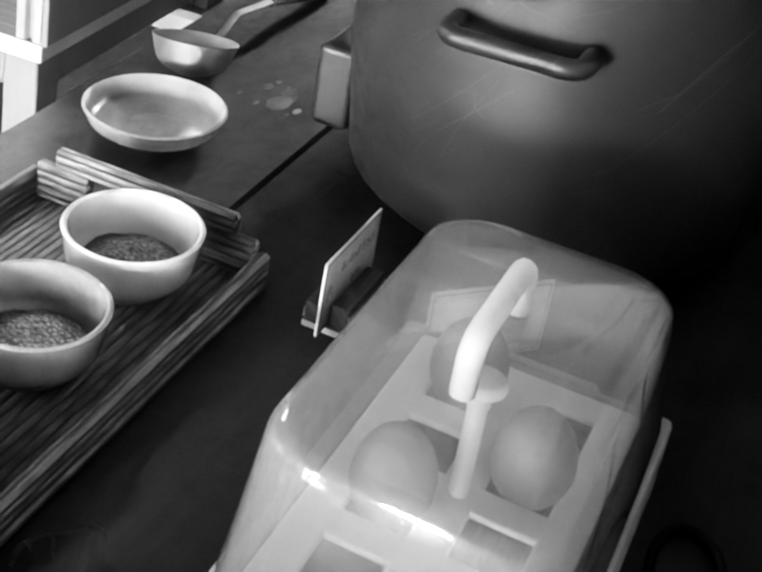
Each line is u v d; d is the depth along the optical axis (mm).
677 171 895
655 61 859
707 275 1023
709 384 899
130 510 738
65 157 982
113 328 872
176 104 1155
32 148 1088
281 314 918
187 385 840
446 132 929
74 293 841
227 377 851
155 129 1120
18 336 804
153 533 725
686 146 887
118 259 888
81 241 916
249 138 1143
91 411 765
